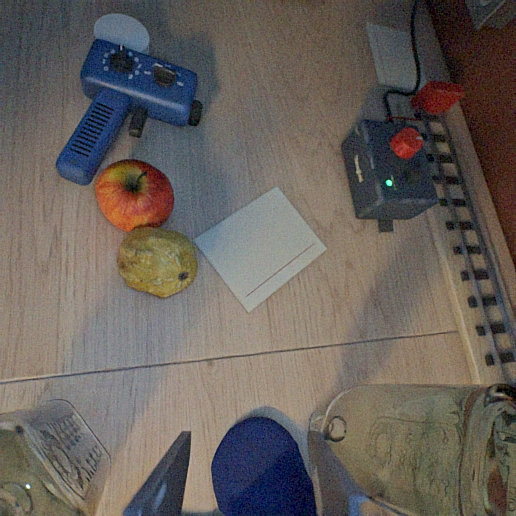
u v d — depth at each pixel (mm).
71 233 364
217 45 500
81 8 452
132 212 333
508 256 542
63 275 350
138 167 341
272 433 354
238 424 351
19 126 382
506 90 552
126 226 346
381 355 426
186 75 419
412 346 443
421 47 642
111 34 415
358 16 616
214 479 329
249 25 531
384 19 635
